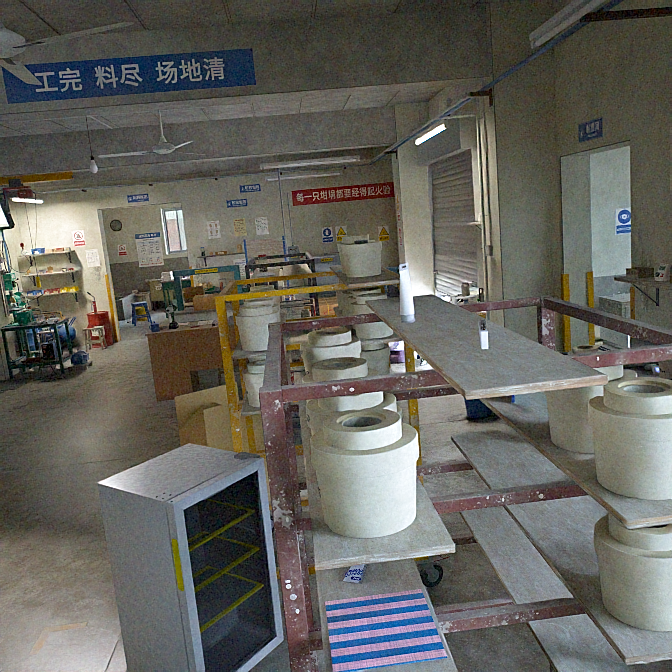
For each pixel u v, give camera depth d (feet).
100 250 36.696
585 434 4.325
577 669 4.636
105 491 8.354
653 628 3.746
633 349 3.927
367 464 3.361
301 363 12.077
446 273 28.363
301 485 6.492
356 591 4.426
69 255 36.569
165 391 23.427
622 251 22.329
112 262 52.272
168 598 8.010
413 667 3.637
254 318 8.836
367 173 37.237
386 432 3.460
